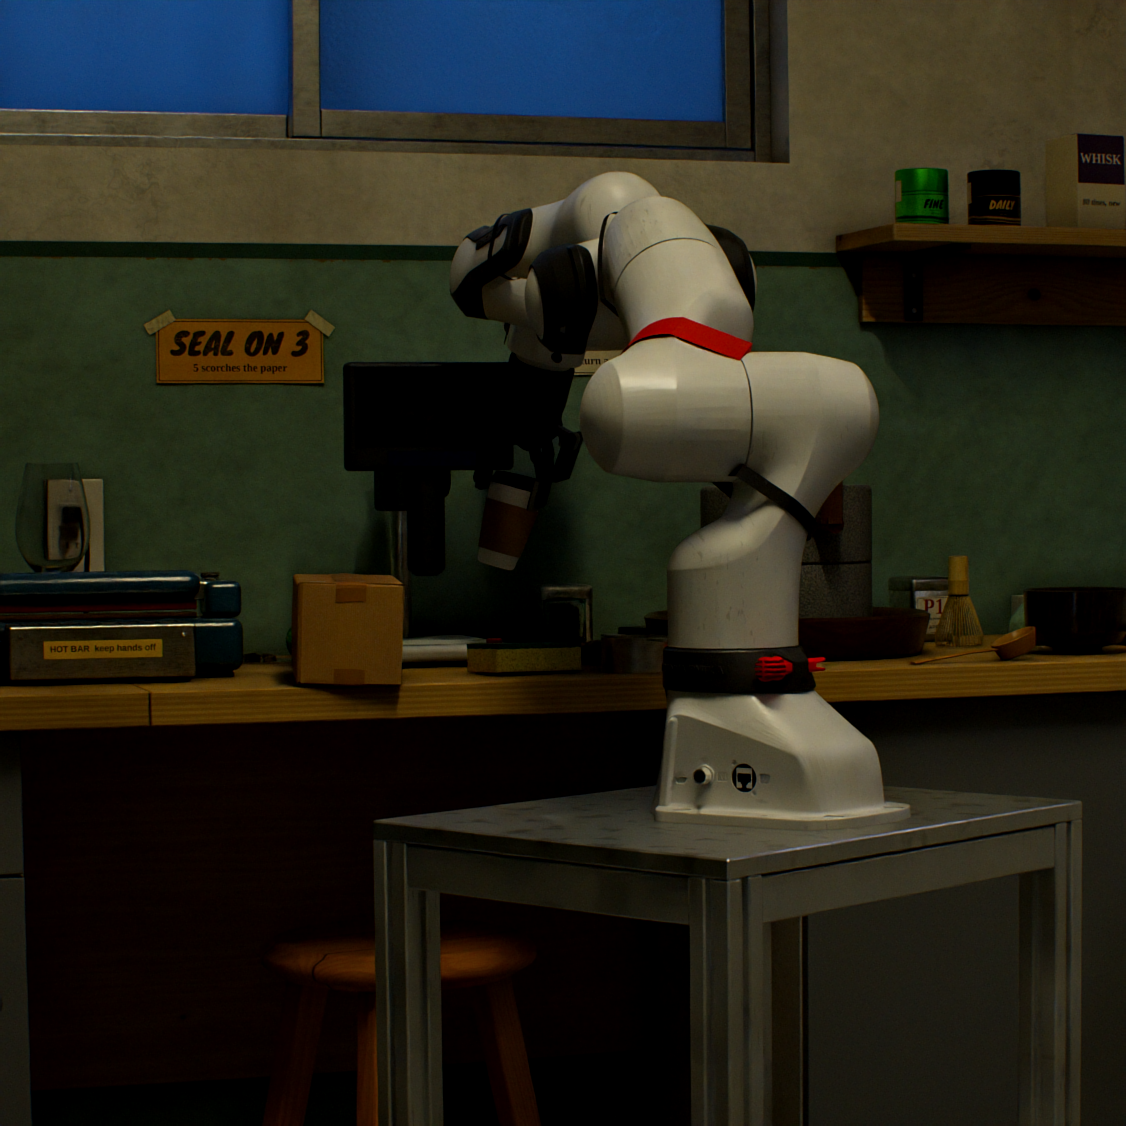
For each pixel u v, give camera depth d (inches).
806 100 137.60
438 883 89.05
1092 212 136.96
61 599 113.24
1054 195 138.47
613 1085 135.12
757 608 90.36
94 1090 127.30
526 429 123.54
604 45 137.63
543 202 133.48
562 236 106.72
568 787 133.00
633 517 135.05
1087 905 120.36
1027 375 141.49
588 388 90.90
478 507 132.65
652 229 97.35
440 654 119.16
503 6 136.00
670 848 83.09
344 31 133.57
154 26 132.14
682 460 90.24
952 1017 118.43
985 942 118.86
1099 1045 120.66
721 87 139.56
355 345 130.71
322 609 107.99
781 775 88.40
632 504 135.03
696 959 81.44
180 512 128.26
